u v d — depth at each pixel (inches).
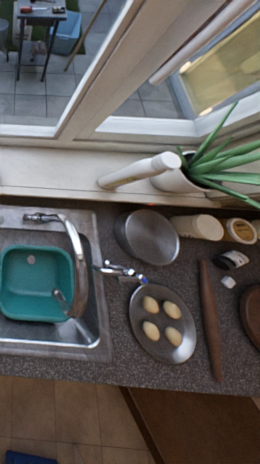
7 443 39.95
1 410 41.90
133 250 20.46
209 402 30.29
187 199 19.82
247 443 28.54
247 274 21.77
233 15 6.36
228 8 6.37
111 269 18.81
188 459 27.92
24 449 39.61
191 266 22.11
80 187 20.36
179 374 18.38
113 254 22.63
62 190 20.23
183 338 19.42
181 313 20.24
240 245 23.01
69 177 20.82
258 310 19.31
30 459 38.49
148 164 13.66
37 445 39.83
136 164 14.45
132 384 18.10
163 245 20.69
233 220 20.27
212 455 28.07
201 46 7.49
